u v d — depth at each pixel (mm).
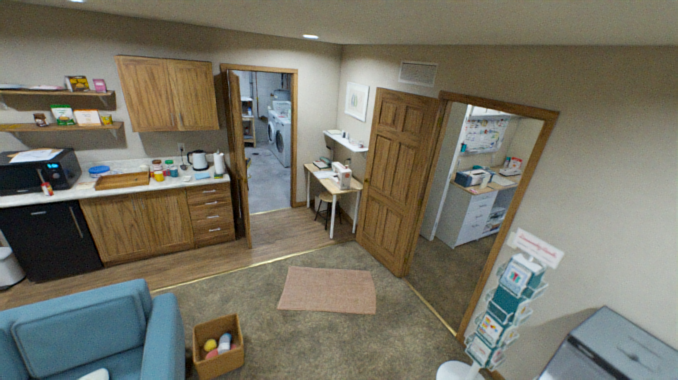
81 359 1572
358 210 3814
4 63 2305
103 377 1499
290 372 2089
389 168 2876
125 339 1663
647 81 1246
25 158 2352
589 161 1471
